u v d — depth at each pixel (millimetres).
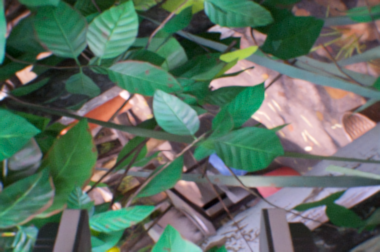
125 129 1250
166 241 1320
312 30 1805
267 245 241
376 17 1793
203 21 1734
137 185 8143
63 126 1828
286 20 1755
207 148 1195
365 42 2709
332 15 2679
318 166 1997
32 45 1227
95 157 1181
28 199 1141
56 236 251
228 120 1134
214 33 1765
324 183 1854
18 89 1482
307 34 1800
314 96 3593
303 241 248
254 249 1882
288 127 4137
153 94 1207
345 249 1701
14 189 1112
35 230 1192
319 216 1932
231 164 1203
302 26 1784
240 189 5101
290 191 1965
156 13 1710
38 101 1622
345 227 1656
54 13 1204
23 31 1205
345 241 1708
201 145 1183
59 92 1632
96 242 1176
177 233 1319
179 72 1409
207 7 1150
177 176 1270
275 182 1876
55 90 1631
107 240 1196
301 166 4430
